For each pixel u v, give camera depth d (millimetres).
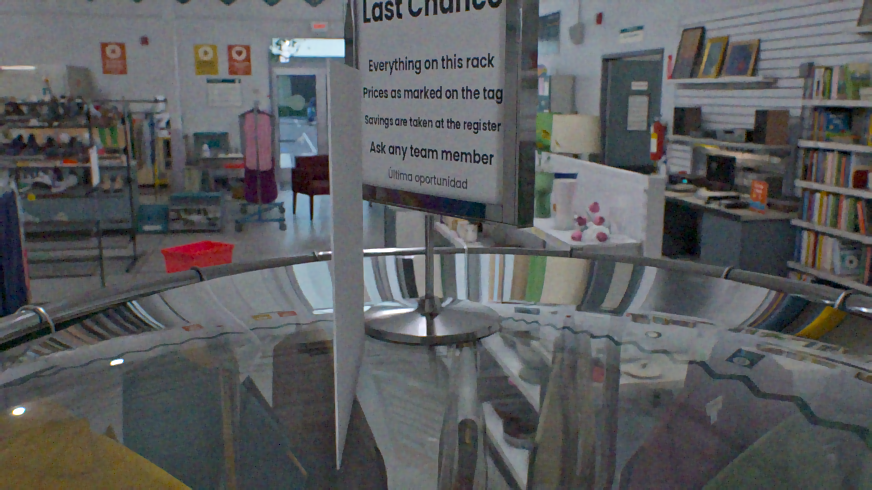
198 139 13515
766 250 5762
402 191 678
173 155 10779
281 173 15293
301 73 15016
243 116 10270
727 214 5806
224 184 14335
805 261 5576
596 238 3109
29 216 6289
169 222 9944
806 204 5536
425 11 632
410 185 676
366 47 701
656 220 3078
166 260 7231
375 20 686
